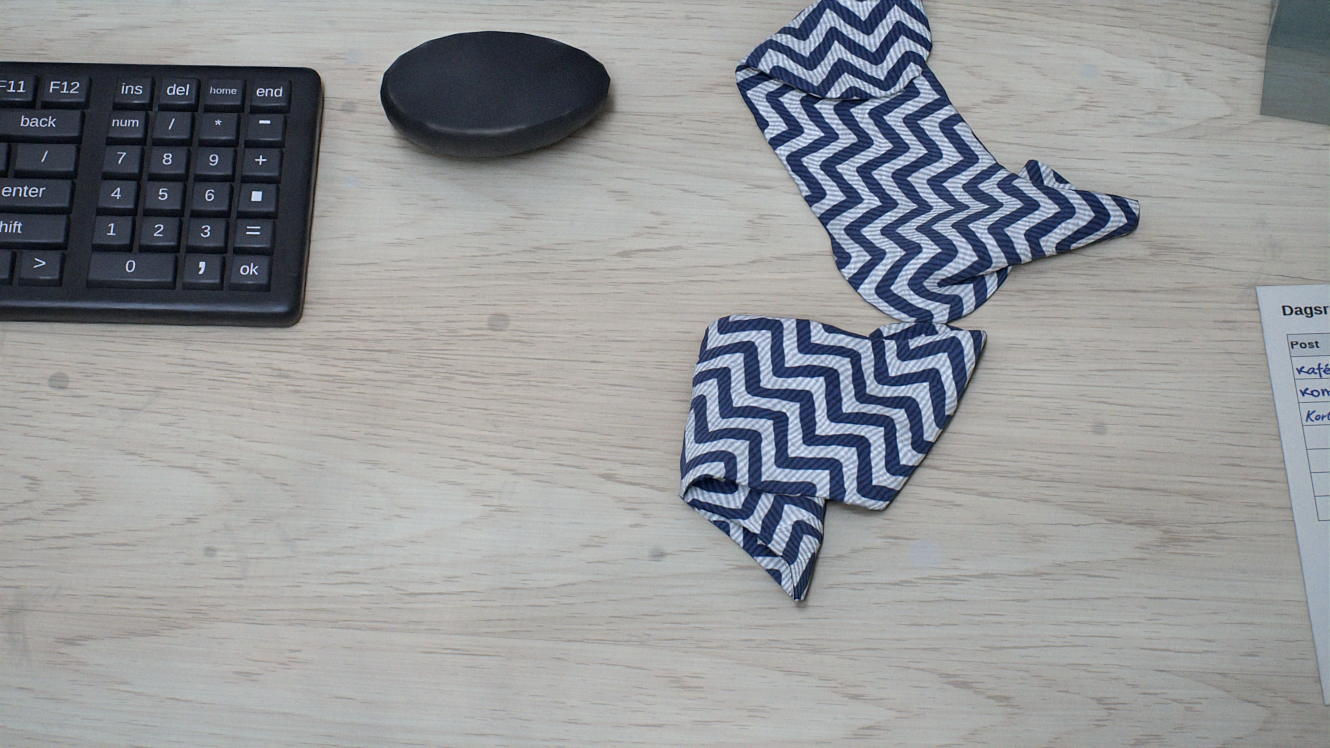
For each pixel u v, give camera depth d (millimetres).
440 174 1454
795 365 1376
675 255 1428
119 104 1448
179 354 1395
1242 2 1516
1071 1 1516
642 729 1289
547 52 1452
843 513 1350
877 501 1343
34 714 1291
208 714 1292
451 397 1383
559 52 1452
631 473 1361
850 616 1320
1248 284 1420
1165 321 1408
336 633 1314
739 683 1302
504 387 1386
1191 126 1472
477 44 1451
